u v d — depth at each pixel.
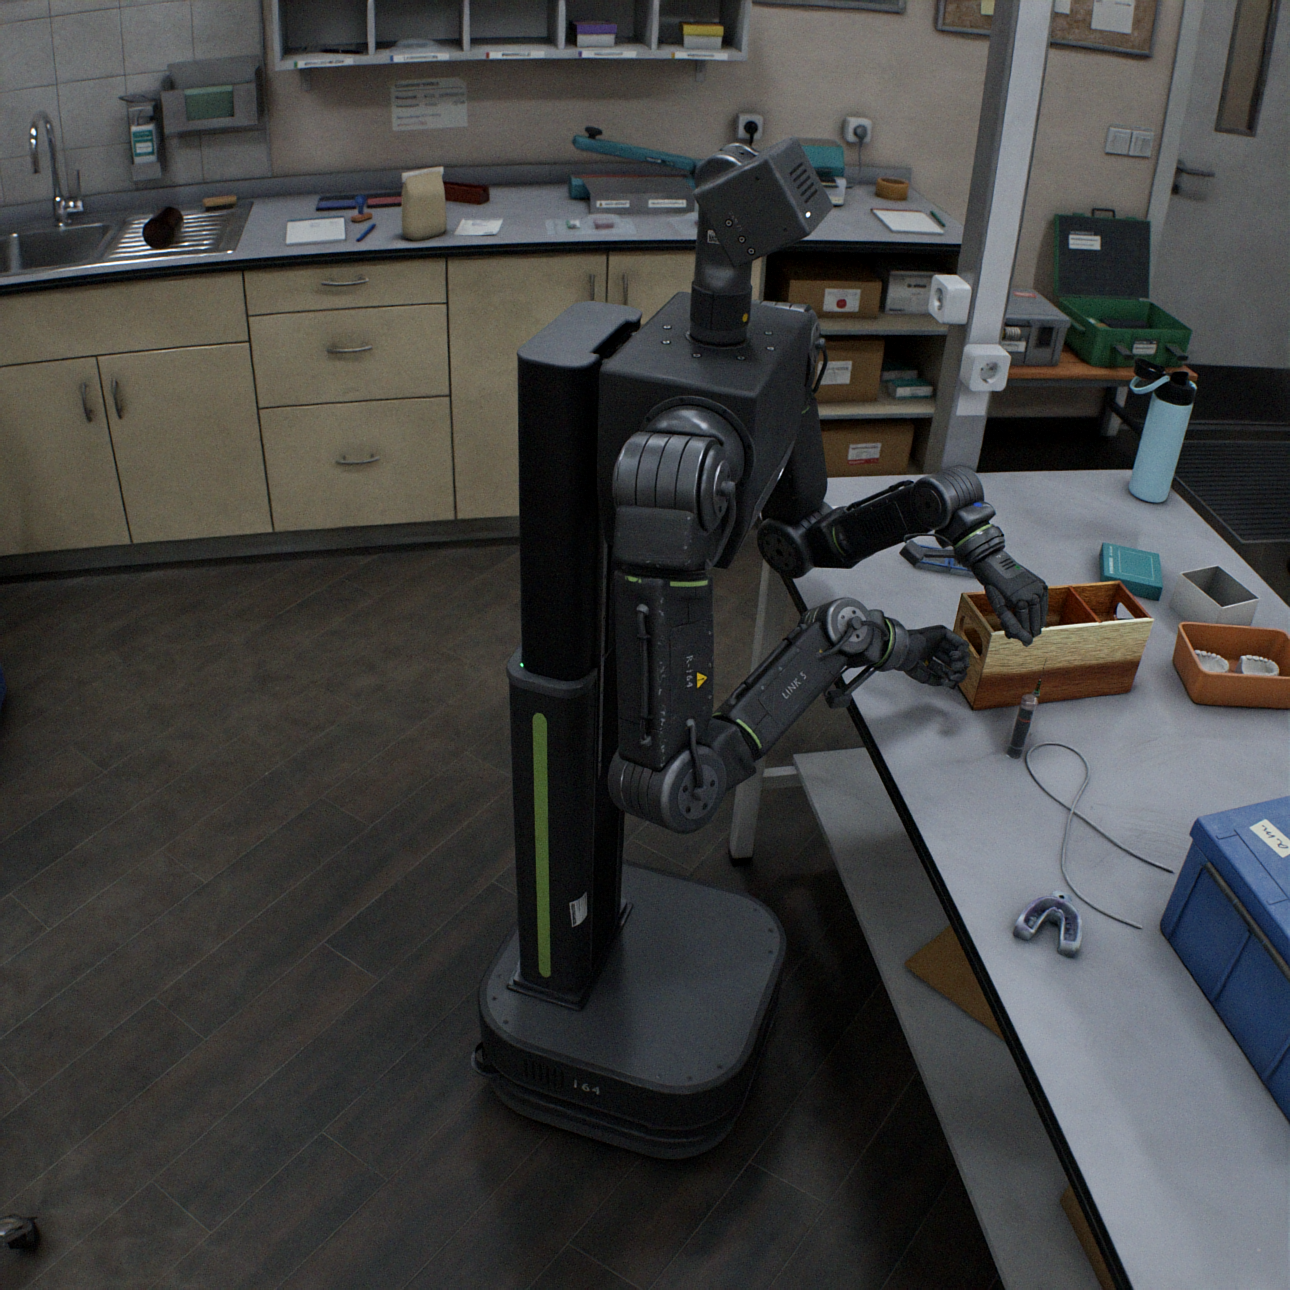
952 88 3.424
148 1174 1.833
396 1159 1.907
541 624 1.492
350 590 3.249
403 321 2.993
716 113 3.368
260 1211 1.803
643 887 2.105
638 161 3.229
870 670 1.441
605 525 1.363
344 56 2.851
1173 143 3.615
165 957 2.215
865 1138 1.978
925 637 1.450
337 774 2.663
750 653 3.093
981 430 2.079
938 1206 1.868
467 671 2.984
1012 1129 1.715
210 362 2.953
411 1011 2.159
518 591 3.276
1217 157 3.762
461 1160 1.915
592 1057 1.813
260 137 3.158
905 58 3.346
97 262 2.790
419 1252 1.770
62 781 2.588
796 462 1.583
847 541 1.600
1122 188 3.707
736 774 1.299
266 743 2.734
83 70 2.923
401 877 2.427
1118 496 2.082
